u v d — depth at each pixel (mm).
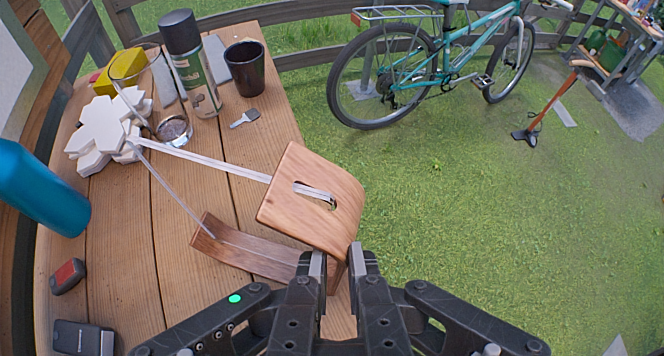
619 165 1566
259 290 97
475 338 73
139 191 341
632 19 1400
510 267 1133
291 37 1679
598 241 1224
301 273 121
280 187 124
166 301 274
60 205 252
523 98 1778
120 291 270
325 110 1520
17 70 247
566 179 1430
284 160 130
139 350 59
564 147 1565
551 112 1736
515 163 1448
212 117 415
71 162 353
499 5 1596
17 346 227
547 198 1345
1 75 212
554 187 1389
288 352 63
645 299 1032
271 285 299
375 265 128
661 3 4014
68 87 424
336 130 1452
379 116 1528
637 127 1892
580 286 1087
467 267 1122
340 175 144
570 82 1140
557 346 937
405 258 1134
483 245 1183
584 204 1346
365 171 1337
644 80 2623
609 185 1444
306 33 1668
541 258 1161
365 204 1248
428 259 1137
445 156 1424
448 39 1149
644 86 2496
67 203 264
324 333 277
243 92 429
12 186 178
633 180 1507
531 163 1462
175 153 134
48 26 324
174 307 272
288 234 121
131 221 318
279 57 1438
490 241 1195
